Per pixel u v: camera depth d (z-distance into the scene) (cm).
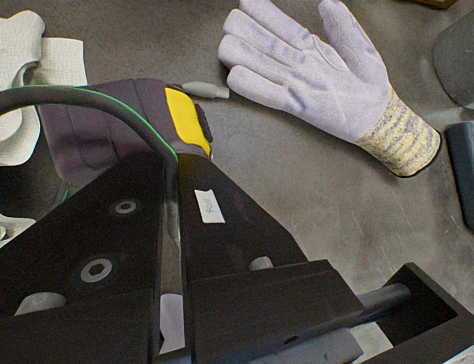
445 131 27.0
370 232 22.2
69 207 5.5
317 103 18.8
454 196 26.0
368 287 21.4
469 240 25.8
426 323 5.6
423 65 27.4
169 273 16.9
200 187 7.6
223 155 19.2
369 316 6.1
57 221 5.1
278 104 19.3
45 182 15.5
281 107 19.6
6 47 13.1
